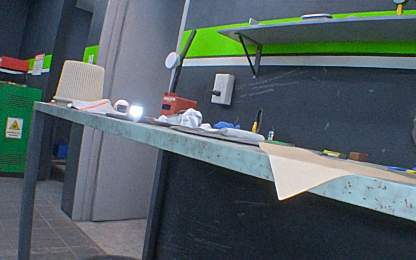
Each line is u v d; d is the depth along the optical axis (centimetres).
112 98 239.9
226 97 131.8
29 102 315.4
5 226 193.6
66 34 324.2
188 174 147.5
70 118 84.4
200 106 146.7
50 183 326.1
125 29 238.2
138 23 245.4
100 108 87.4
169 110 129.5
